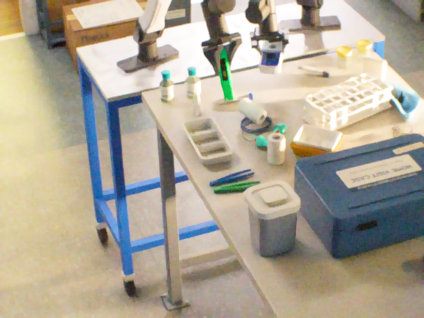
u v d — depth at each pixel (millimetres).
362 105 3062
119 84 3238
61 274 3716
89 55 3395
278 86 3175
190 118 3041
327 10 3614
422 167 2596
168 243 3421
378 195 2507
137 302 3587
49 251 3823
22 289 3653
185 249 3815
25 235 3903
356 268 2480
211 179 2792
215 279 3675
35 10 5148
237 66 3309
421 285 2422
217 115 3050
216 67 2868
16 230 3929
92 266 3749
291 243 2530
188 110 3077
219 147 2898
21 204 4062
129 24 4814
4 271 3735
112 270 3728
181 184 4143
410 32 5134
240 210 2679
